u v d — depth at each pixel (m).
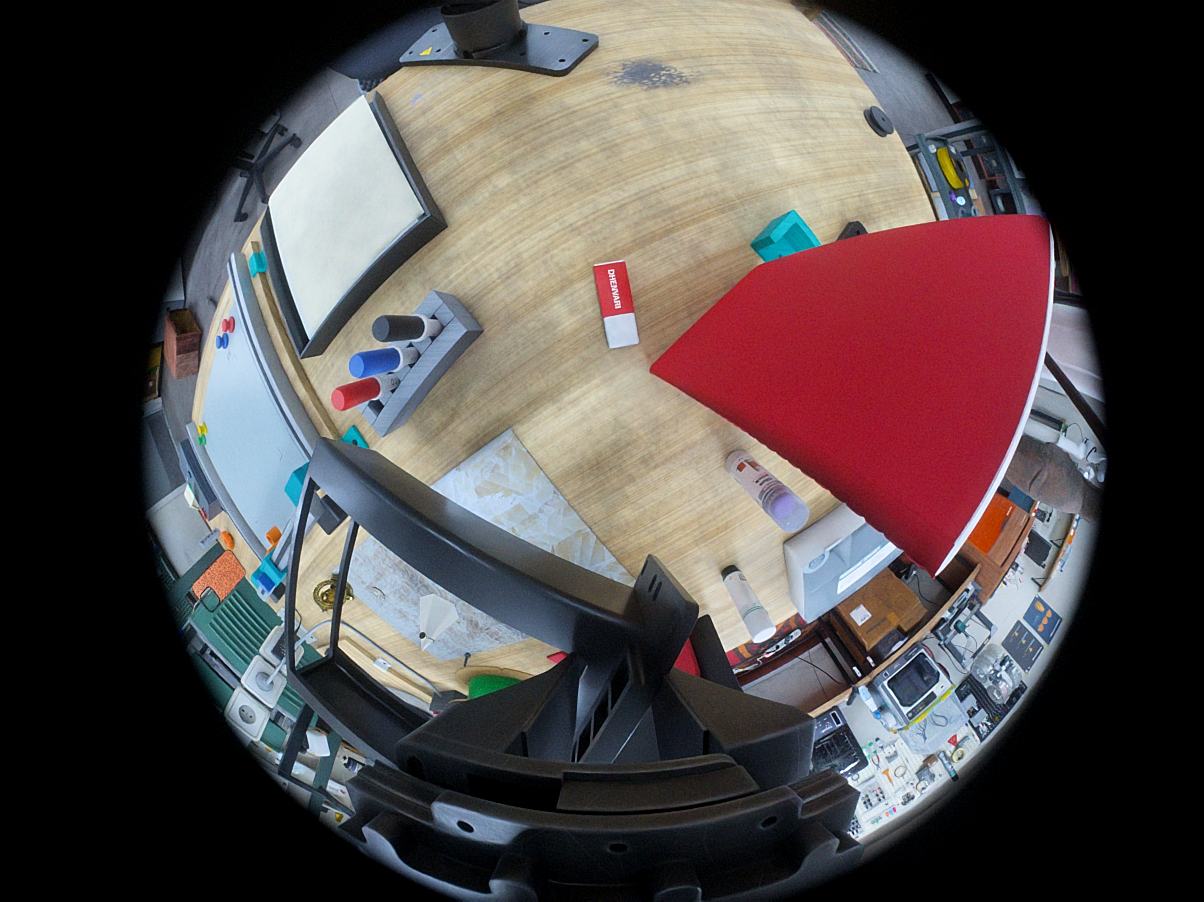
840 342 0.067
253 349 0.120
